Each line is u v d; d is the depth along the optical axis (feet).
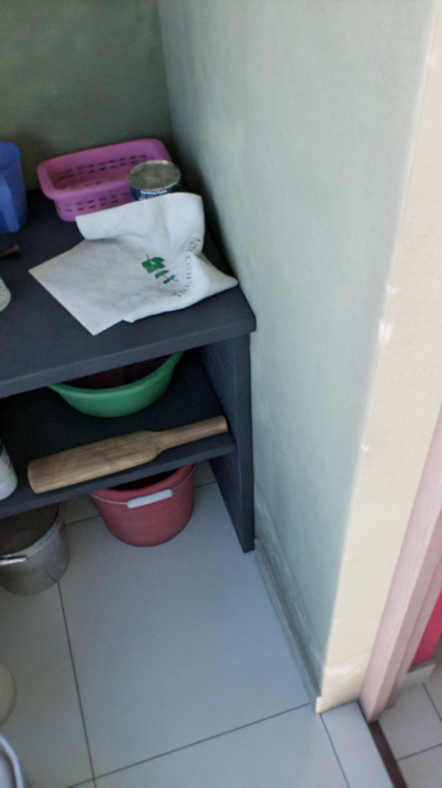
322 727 4.902
